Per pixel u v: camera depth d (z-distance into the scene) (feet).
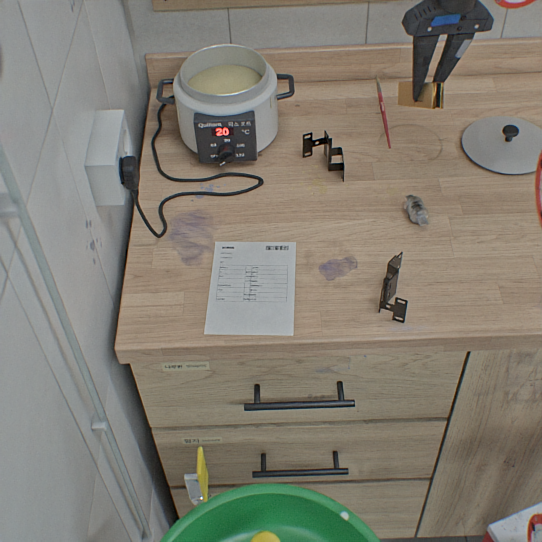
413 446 4.352
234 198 4.053
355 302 3.560
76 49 3.242
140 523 4.224
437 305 3.531
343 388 3.858
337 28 4.498
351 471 4.583
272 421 4.101
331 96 4.609
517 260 3.694
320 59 4.585
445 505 4.992
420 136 4.333
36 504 2.506
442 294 3.572
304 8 4.395
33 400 2.515
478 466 4.564
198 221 3.949
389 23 4.479
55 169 2.866
